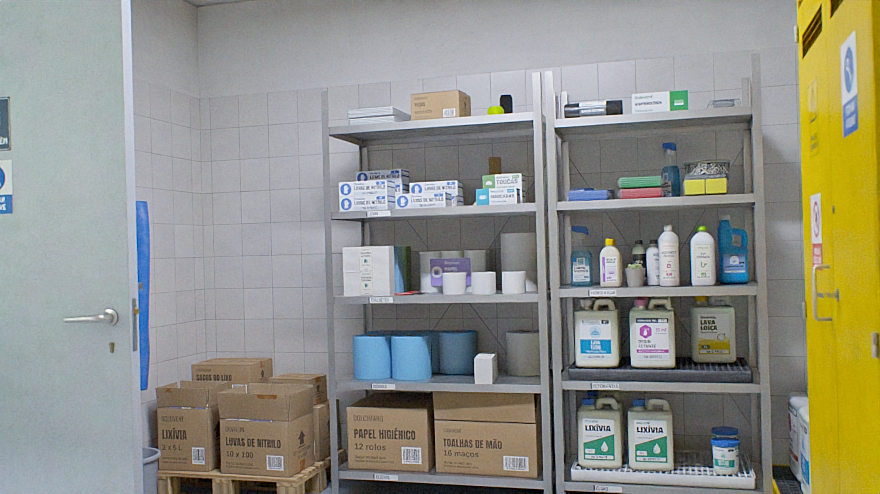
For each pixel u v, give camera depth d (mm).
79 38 2519
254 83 4527
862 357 1664
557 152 4039
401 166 4295
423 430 3776
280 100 4484
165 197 4288
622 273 3985
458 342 3957
